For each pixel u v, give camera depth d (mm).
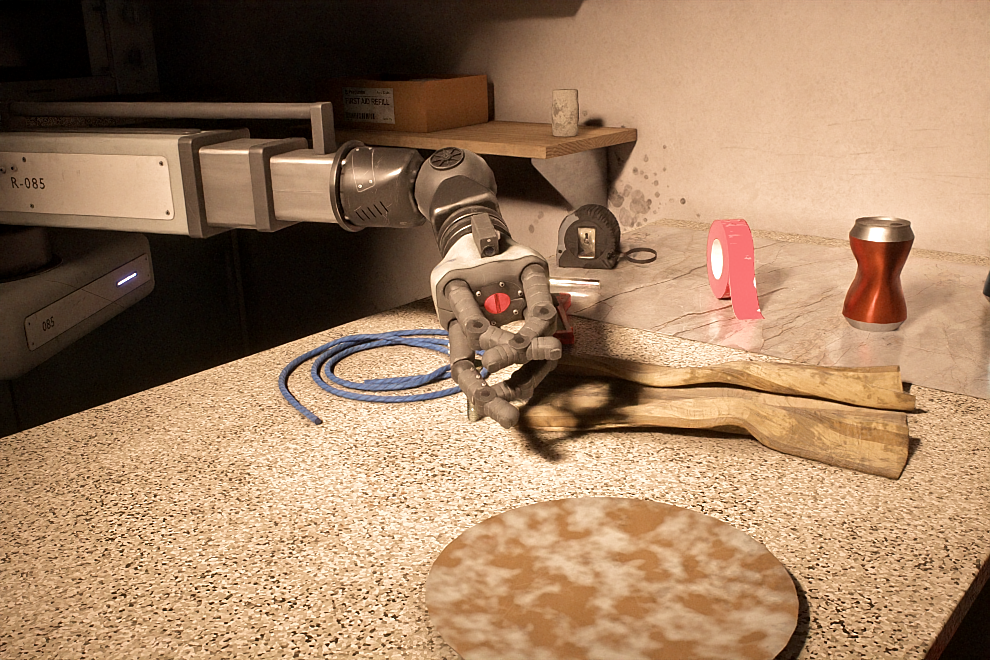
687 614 547
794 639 533
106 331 2193
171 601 585
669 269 1295
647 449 769
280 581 603
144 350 2276
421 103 1653
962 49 1302
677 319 1085
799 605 563
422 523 667
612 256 1316
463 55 1847
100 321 1173
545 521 645
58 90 2161
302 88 2160
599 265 1304
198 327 2379
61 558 636
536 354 690
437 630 528
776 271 1270
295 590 593
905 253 993
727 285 1118
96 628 561
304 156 892
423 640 542
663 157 1630
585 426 800
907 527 643
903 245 987
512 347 687
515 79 1784
